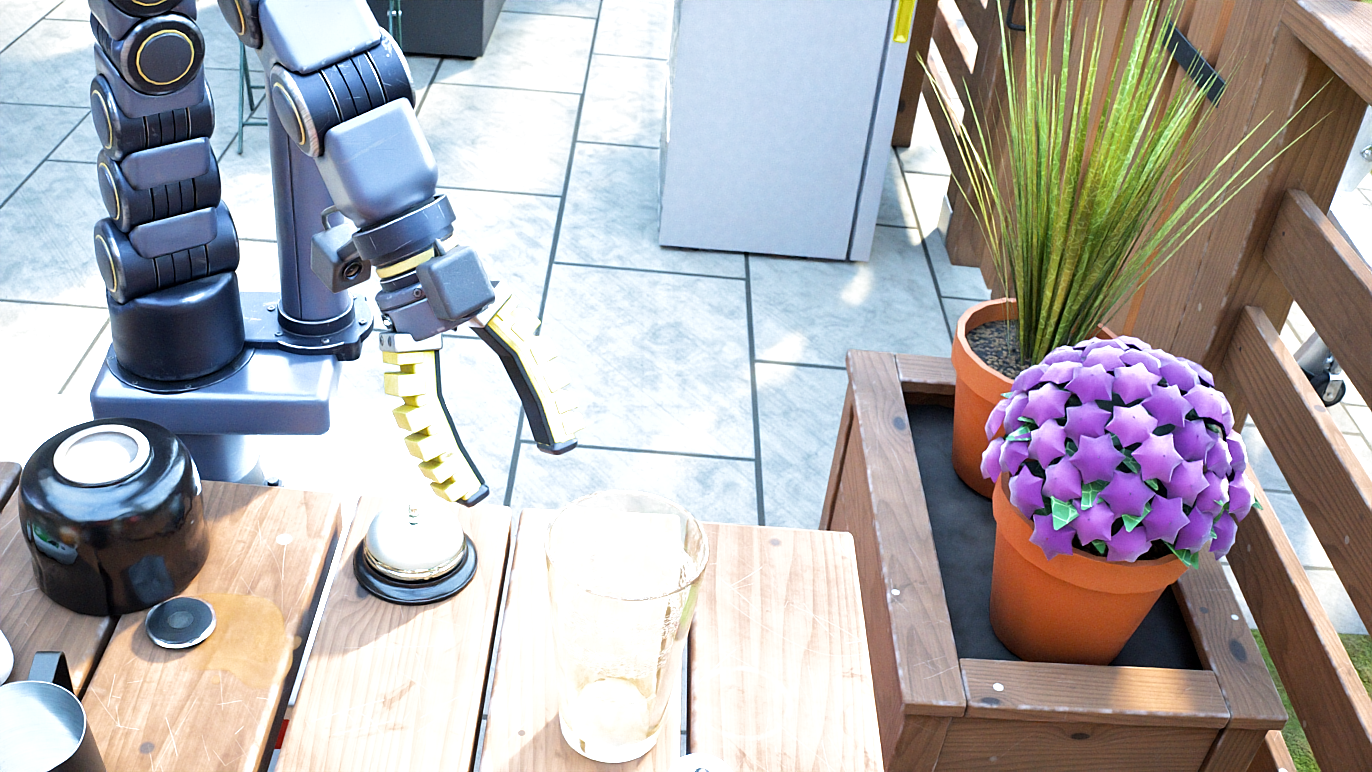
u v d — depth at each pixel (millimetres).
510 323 595
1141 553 1106
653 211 2952
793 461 2249
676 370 2443
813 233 2779
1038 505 1128
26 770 688
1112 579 1150
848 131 2643
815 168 2691
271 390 952
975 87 2758
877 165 2686
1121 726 1198
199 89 844
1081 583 1161
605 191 3014
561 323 2540
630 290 2663
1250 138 1453
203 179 888
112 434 837
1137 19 1900
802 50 2543
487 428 2249
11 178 2845
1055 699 1172
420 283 562
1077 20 2209
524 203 2933
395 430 1225
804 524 2116
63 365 2285
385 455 1194
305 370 976
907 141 3365
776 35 2526
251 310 1022
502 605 1908
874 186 2714
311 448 1192
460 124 3251
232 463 1009
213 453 990
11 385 2223
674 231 2776
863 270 2817
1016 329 1494
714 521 2103
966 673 1191
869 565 1441
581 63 3652
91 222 2710
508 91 3447
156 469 817
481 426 2252
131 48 790
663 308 2617
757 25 2514
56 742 683
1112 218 1254
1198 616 1278
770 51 2545
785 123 2633
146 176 856
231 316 952
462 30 3535
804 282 2752
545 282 2661
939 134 3190
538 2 4048
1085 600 1182
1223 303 1503
